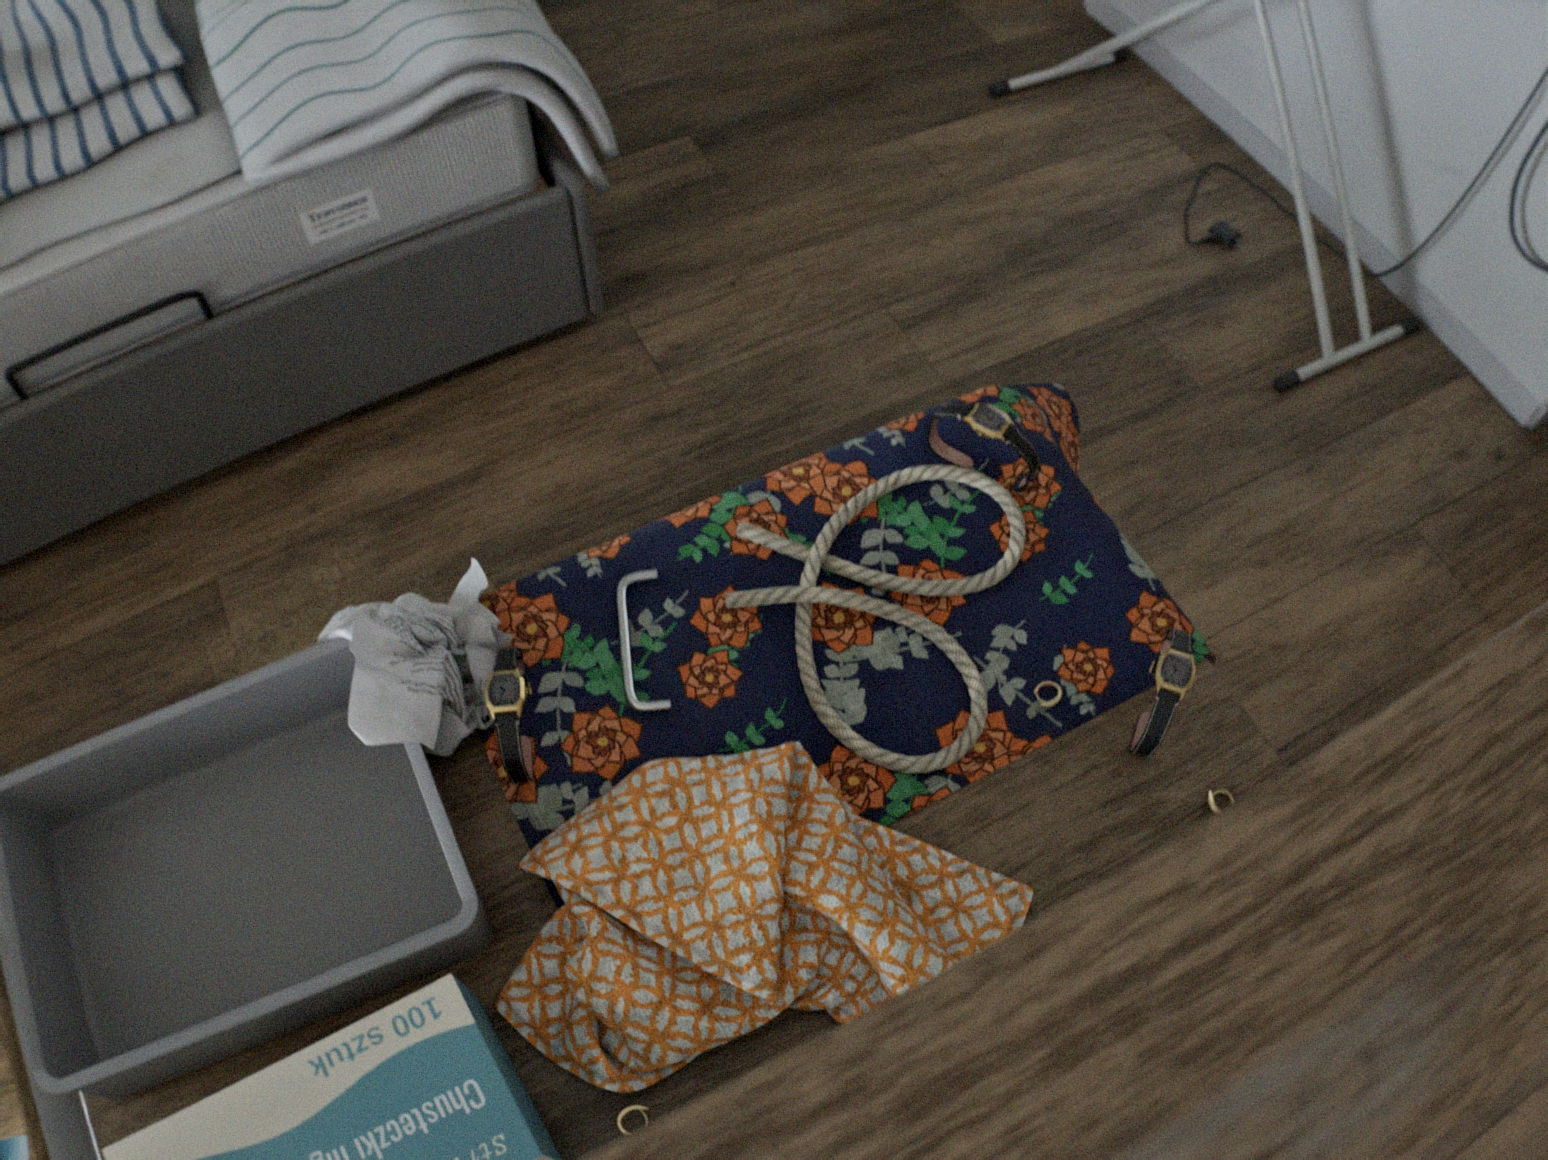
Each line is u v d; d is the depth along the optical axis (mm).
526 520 1827
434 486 1860
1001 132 2301
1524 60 1623
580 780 765
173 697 1673
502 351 2001
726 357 1991
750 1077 347
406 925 713
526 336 1929
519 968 696
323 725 780
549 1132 656
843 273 2092
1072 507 867
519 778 742
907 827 751
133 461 1710
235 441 1789
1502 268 1850
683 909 683
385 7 1566
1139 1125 337
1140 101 2367
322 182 1558
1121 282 2090
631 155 2258
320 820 747
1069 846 743
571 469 1875
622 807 715
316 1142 586
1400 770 394
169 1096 658
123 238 1474
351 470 1877
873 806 756
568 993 688
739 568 844
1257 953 363
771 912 673
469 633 810
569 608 825
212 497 1853
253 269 1613
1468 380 1992
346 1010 689
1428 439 1921
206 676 1691
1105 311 2053
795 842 704
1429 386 1982
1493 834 382
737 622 823
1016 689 798
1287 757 1630
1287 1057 346
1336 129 2058
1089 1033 352
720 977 659
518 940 713
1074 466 983
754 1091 344
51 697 1670
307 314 1666
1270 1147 333
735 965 660
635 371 1976
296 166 1486
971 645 814
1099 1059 348
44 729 1644
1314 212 2196
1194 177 2246
